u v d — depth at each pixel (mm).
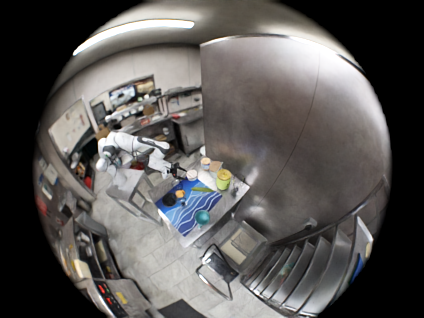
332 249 207
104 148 475
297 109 350
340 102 158
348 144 202
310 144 380
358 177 179
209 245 1283
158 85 1602
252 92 471
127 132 1468
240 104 571
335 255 176
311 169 427
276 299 258
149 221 1357
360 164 159
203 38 1061
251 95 486
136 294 466
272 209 821
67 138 1063
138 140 593
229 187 905
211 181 951
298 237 684
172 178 975
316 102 258
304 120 351
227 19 403
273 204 786
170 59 1352
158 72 1411
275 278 463
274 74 325
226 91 581
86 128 2540
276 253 856
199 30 723
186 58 1529
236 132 721
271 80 356
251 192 936
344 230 265
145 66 1153
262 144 615
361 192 162
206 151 1154
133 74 1109
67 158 1045
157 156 735
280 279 453
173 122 2022
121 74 941
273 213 833
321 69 141
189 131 2109
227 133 790
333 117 223
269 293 381
